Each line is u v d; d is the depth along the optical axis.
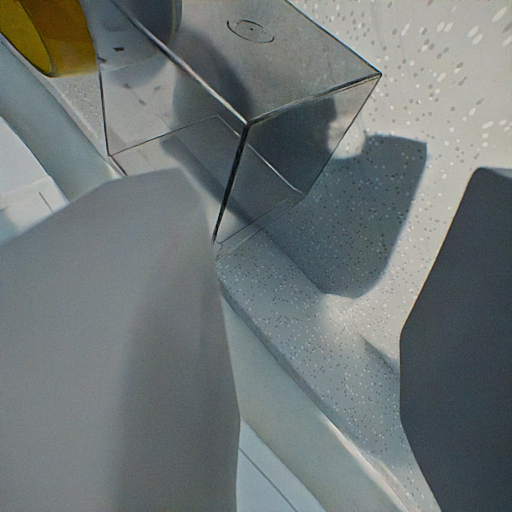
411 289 0.170
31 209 0.167
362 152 0.146
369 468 0.205
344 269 0.201
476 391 0.052
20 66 0.262
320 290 0.233
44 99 0.255
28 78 0.259
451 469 0.062
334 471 0.198
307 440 0.202
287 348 0.205
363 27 0.114
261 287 0.218
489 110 0.101
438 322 0.067
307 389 0.205
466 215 0.060
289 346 0.206
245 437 0.152
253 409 0.201
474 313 0.051
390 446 0.196
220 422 0.050
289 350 0.204
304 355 0.206
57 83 0.241
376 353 0.225
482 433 0.053
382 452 0.193
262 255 0.231
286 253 0.238
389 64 0.115
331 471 0.197
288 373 0.214
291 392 0.213
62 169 0.232
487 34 0.095
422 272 0.159
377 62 0.117
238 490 0.140
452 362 0.058
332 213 0.181
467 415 0.055
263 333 0.206
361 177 0.154
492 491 0.055
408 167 0.134
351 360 0.216
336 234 0.188
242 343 0.217
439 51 0.102
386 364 0.223
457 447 0.059
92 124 0.234
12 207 0.164
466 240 0.058
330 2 0.117
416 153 0.128
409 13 0.103
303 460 0.195
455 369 0.057
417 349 0.078
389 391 0.214
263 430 0.197
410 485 0.189
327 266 0.212
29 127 0.239
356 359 0.217
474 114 0.104
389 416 0.206
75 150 0.243
